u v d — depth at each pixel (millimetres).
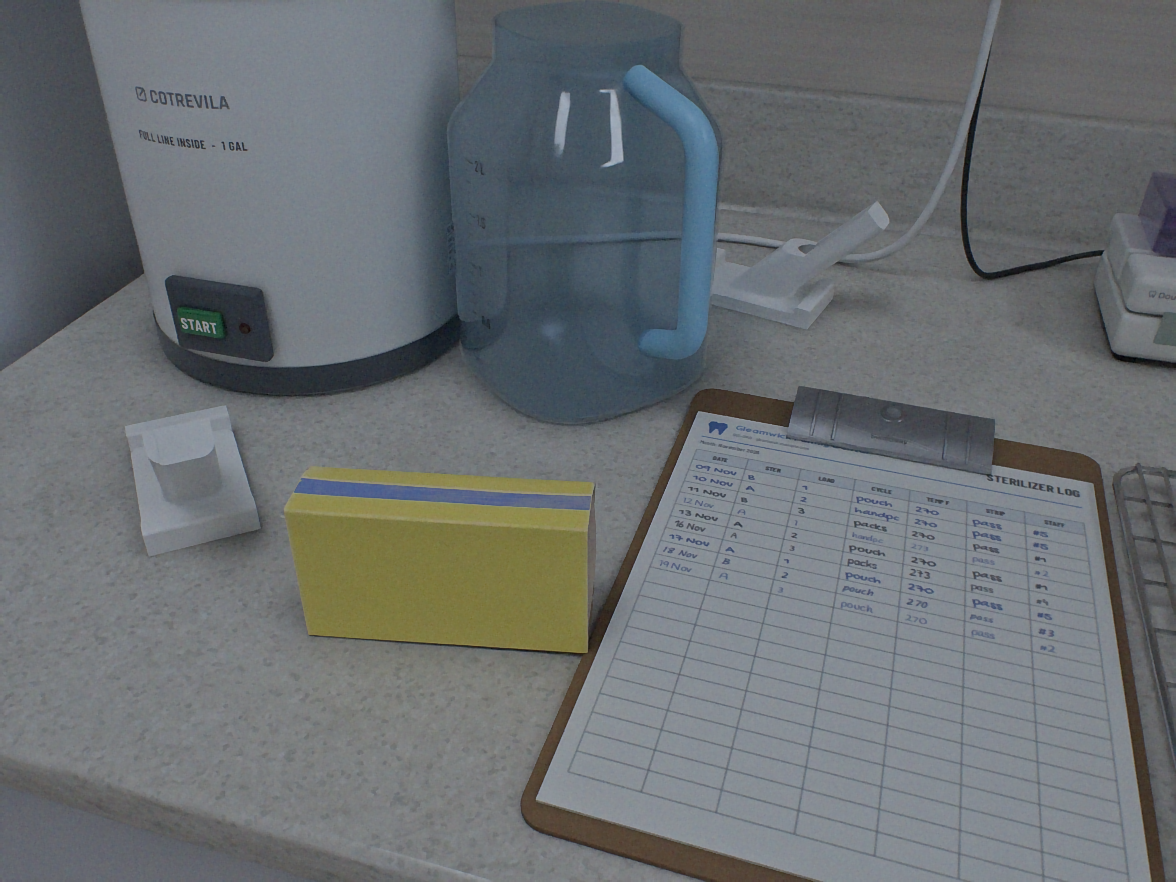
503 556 420
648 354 577
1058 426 601
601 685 428
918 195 819
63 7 680
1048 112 773
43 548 500
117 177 759
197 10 490
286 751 404
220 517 501
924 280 759
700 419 594
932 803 383
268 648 448
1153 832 375
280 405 608
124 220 774
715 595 473
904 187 818
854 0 773
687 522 517
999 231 816
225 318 578
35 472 551
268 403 610
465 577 428
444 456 568
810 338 684
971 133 691
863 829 373
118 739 407
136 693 426
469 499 424
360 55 522
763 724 412
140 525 516
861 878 357
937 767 396
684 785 388
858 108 795
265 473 553
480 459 566
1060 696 426
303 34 502
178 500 511
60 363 644
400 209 580
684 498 533
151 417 596
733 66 824
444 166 602
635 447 578
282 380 606
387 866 367
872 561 494
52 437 578
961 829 374
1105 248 799
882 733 409
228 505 507
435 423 595
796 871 359
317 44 508
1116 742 407
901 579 484
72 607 467
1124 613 474
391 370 626
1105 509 532
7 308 679
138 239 605
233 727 413
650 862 364
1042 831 373
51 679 432
